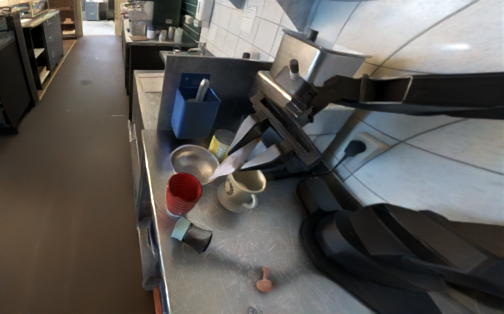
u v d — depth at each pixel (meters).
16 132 1.958
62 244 1.154
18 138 1.920
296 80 0.200
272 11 0.776
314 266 0.354
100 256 1.116
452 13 0.331
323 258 0.359
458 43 0.325
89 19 6.821
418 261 0.275
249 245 0.412
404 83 0.187
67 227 1.252
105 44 4.526
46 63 2.933
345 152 0.434
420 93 0.180
